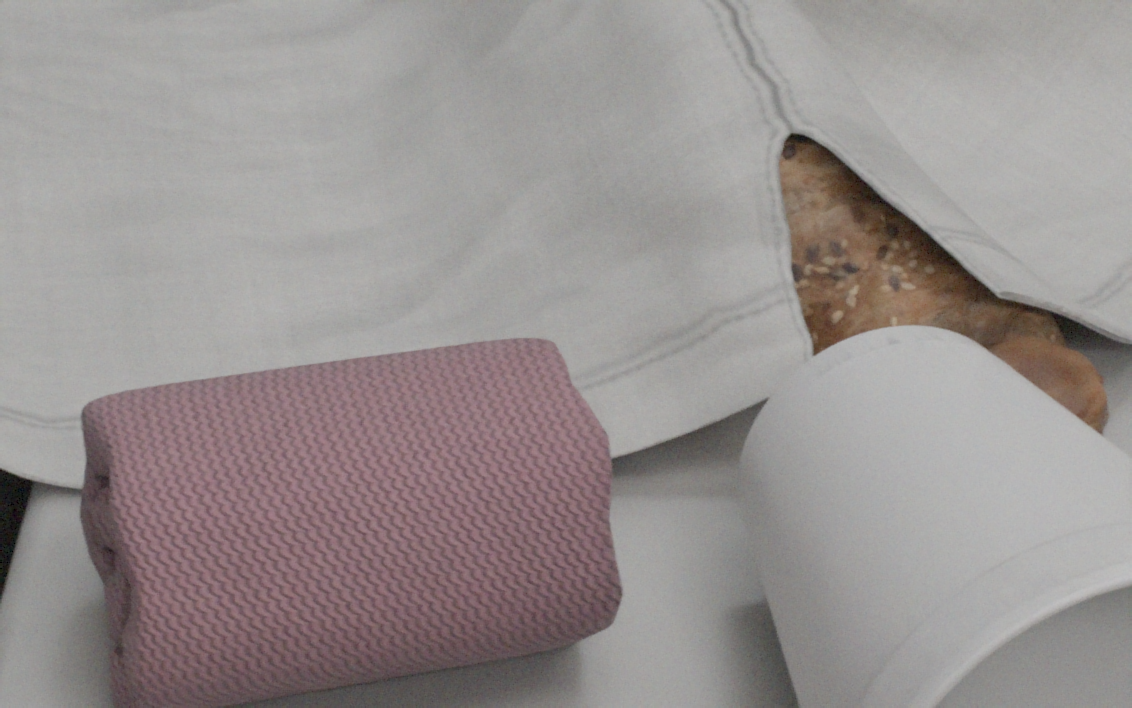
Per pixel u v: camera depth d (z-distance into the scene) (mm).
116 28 661
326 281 593
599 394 555
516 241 582
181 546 462
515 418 484
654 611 527
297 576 468
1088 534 424
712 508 551
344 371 492
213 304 583
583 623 490
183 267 592
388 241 602
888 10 652
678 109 575
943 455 461
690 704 509
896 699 421
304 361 572
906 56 658
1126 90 655
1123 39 655
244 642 467
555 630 488
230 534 464
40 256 592
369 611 473
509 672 511
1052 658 511
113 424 476
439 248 594
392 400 485
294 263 597
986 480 449
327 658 474
